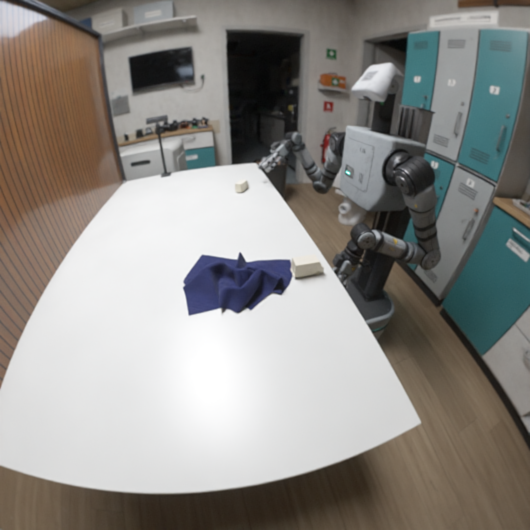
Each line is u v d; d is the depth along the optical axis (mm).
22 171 412
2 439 194
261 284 529
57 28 354
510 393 730
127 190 1111
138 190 1092
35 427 240
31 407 266
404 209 825
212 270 536
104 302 493
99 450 246
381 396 332
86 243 706
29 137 415
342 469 745
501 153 715
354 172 764
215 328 450
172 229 752
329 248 1974
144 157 1434
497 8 428
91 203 848
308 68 2203
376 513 569
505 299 815
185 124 2226
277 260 615
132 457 250
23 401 269
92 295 510
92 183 853
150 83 1895
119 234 742
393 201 717
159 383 353
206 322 461
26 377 310
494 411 789
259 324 459
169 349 408
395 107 2440
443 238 1248
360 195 767
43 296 497
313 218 2396
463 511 456
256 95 5975
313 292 526
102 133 914
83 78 640
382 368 373
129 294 517
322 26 1847
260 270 519
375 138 616
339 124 2770
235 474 249
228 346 419
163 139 2073
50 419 262
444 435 776
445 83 869
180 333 438
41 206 515
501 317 840
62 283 541
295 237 704
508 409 757
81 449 239
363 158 694
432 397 945
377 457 765
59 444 233
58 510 440
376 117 634
